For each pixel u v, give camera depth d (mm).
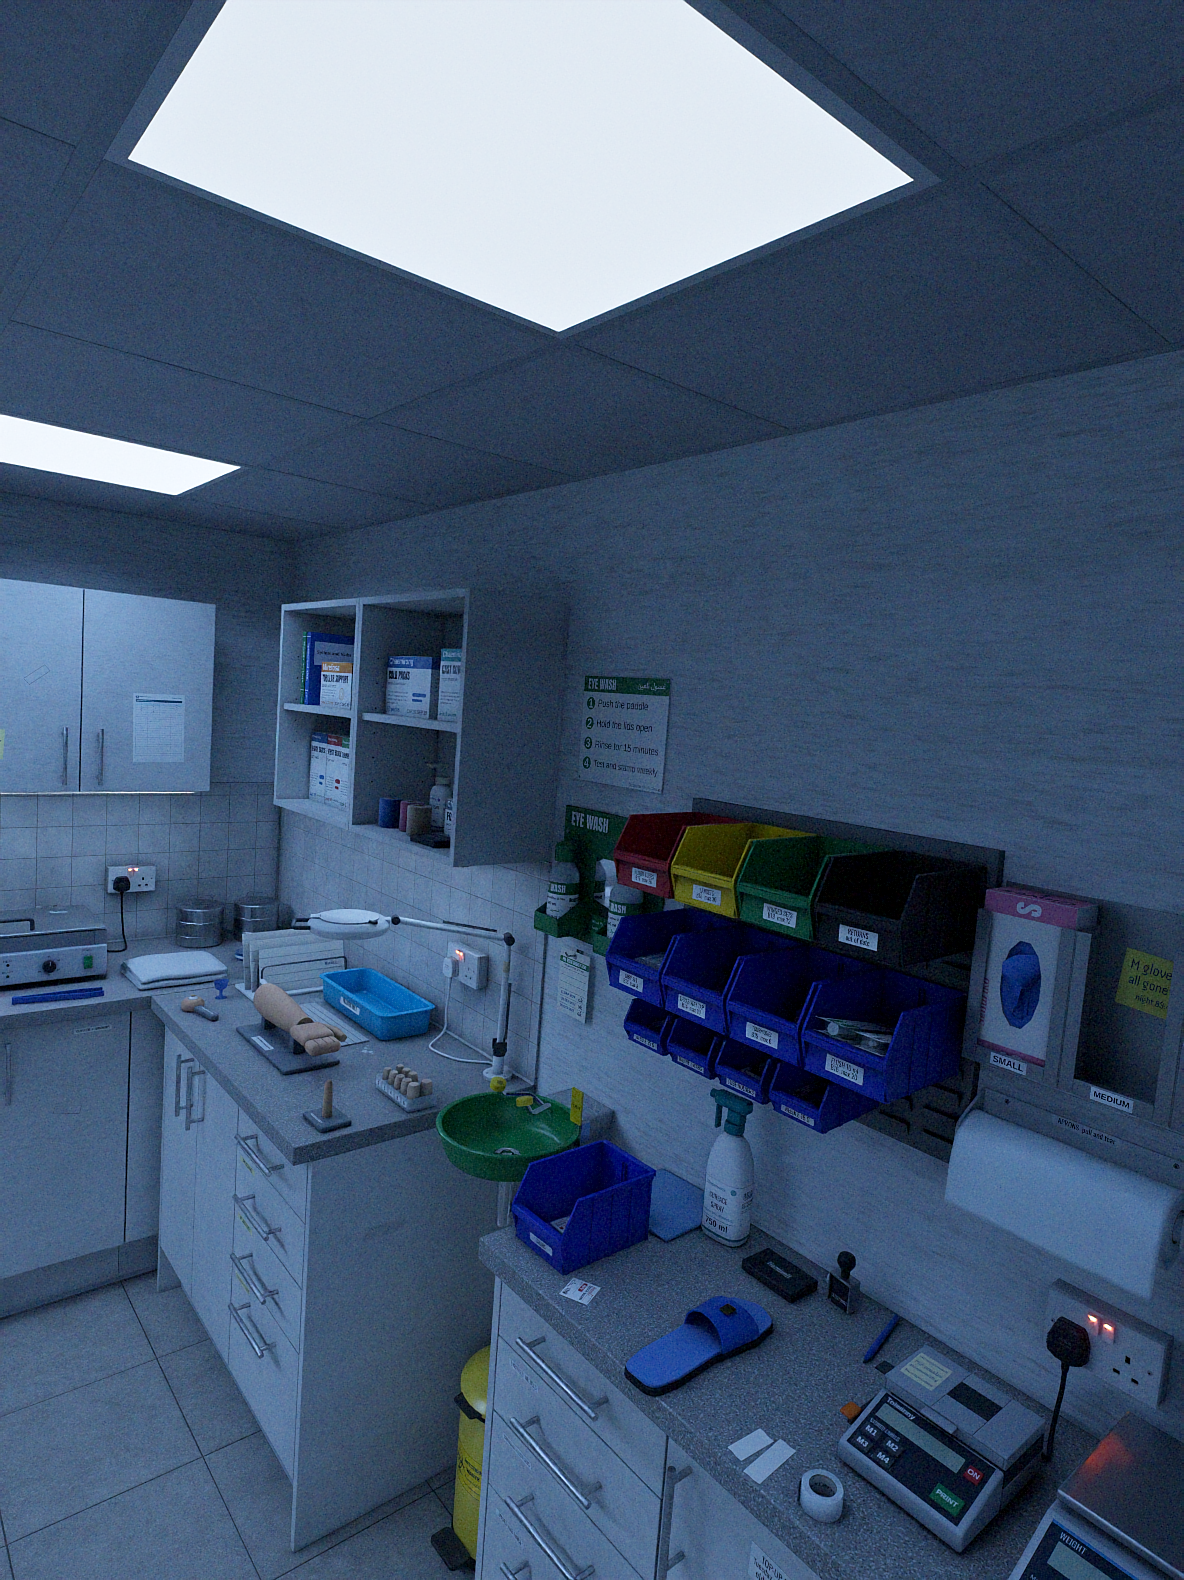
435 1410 2148
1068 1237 1169
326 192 948
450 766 2467
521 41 709
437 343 1338
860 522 1528
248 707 3333
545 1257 1545
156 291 1229
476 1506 1930
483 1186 2159
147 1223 2750
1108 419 1233
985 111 751
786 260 1019
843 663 1554
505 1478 1610
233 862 3357
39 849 2955
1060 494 1281
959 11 648
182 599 3147
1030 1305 1317
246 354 1443
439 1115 1912
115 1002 2581
